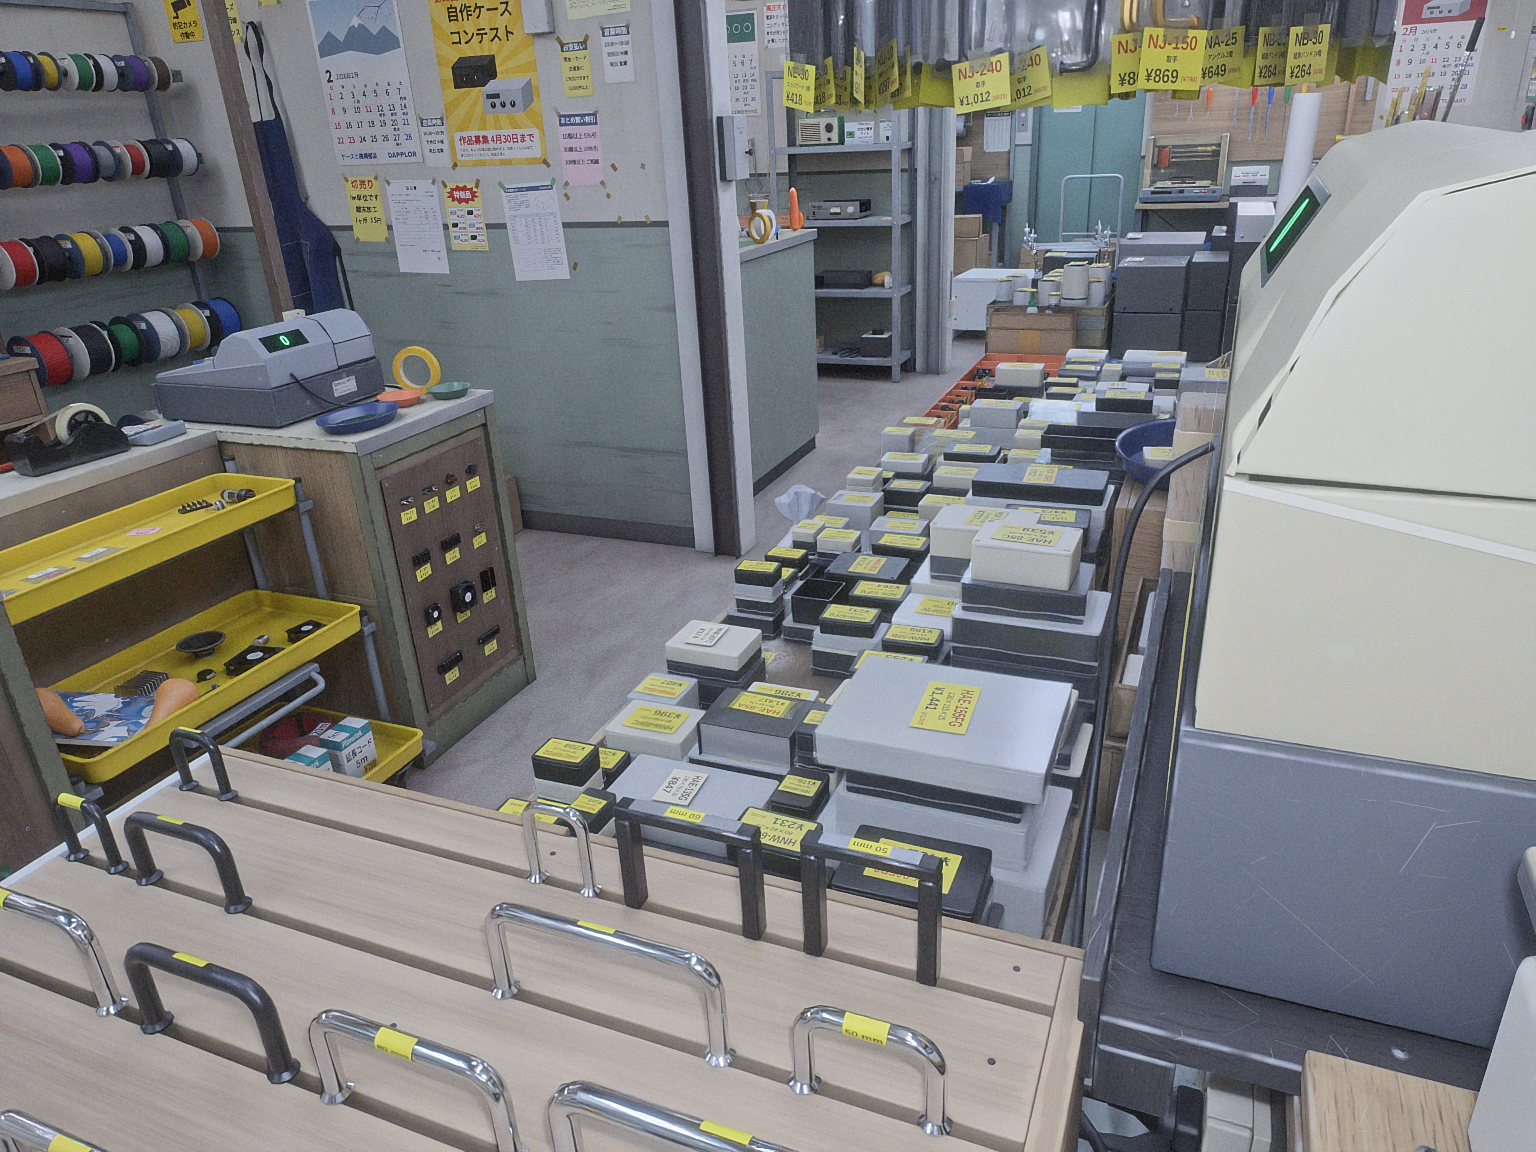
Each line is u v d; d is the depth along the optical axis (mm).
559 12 3069
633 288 3324
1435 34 4940
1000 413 1748
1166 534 787
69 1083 410
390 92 3384
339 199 3627
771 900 487
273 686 2016
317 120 3536
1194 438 752
